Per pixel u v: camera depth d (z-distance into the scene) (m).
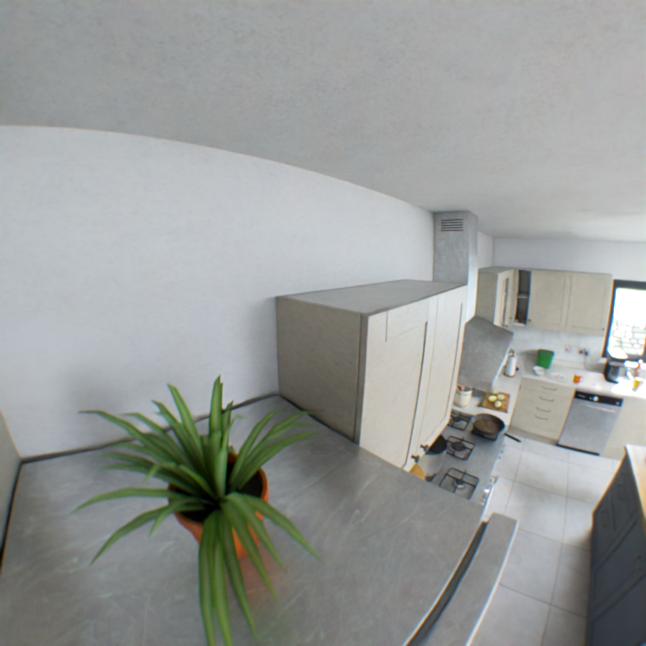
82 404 0.412
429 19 0.199
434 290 0.874
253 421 0.601
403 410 0.714
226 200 0.634
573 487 1.433
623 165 0.393
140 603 0.140
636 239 1.559
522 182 0.731
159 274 0.534
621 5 0.078
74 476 0.309
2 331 0.301
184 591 0.175
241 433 0.548
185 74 0.297
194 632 0.124
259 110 0.429
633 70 0.140
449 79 0.304
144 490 0.212
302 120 0.476
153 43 0.221
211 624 0.079
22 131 0.291
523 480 1.771
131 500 0.304
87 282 0.426
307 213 0.824
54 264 0.377
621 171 0.428
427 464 1.260
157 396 0.535
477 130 0.448
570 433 1.918
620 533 0.548
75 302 0.410
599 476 1.395
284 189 0.755
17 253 0.321
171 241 0.548
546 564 0.853
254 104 0.407
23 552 0.127
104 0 0.135
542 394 2.247
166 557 0.219
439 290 0.873
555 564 0.817
